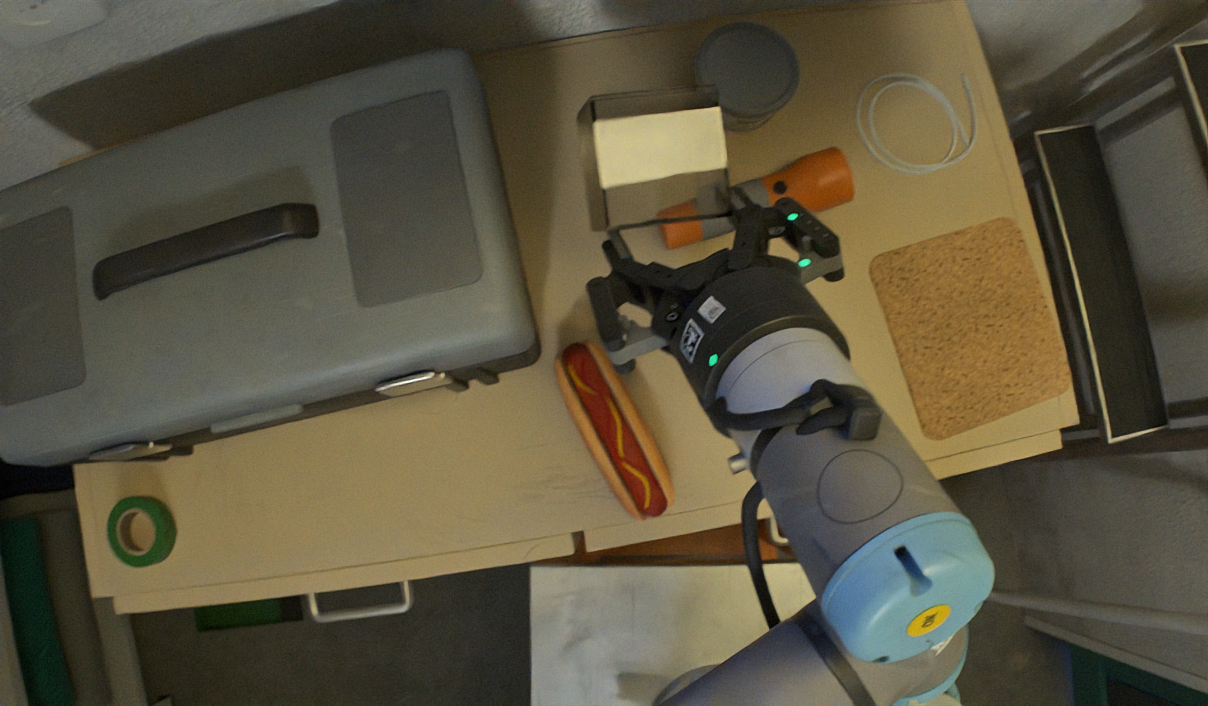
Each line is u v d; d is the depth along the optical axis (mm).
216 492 644
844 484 288
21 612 1172
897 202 676
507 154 680
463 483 646
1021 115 1084
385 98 499
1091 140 855
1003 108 1046
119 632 1356
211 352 478
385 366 485
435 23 629
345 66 664
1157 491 1015
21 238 486
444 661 1473
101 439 481
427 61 502
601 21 678
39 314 479
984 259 668
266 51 608
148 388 475
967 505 1511
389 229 486
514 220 673
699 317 380
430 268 483
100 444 492
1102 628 1192
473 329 481
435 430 651
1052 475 1321
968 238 670
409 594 727
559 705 714
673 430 652
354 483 646
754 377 344
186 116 676
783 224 460
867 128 685
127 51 548
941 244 670
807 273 422
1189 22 779
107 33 517
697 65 623
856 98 688
